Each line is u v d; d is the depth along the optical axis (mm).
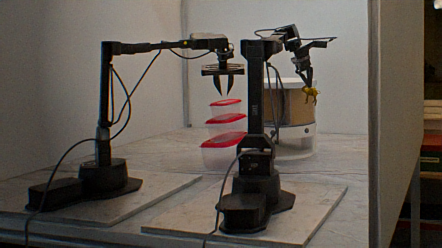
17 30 1511
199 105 2436
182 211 1131
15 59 1504
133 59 2059
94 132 1837
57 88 1664
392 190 1046
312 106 1793
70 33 1719
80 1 1765
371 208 884
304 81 1578
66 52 1702
